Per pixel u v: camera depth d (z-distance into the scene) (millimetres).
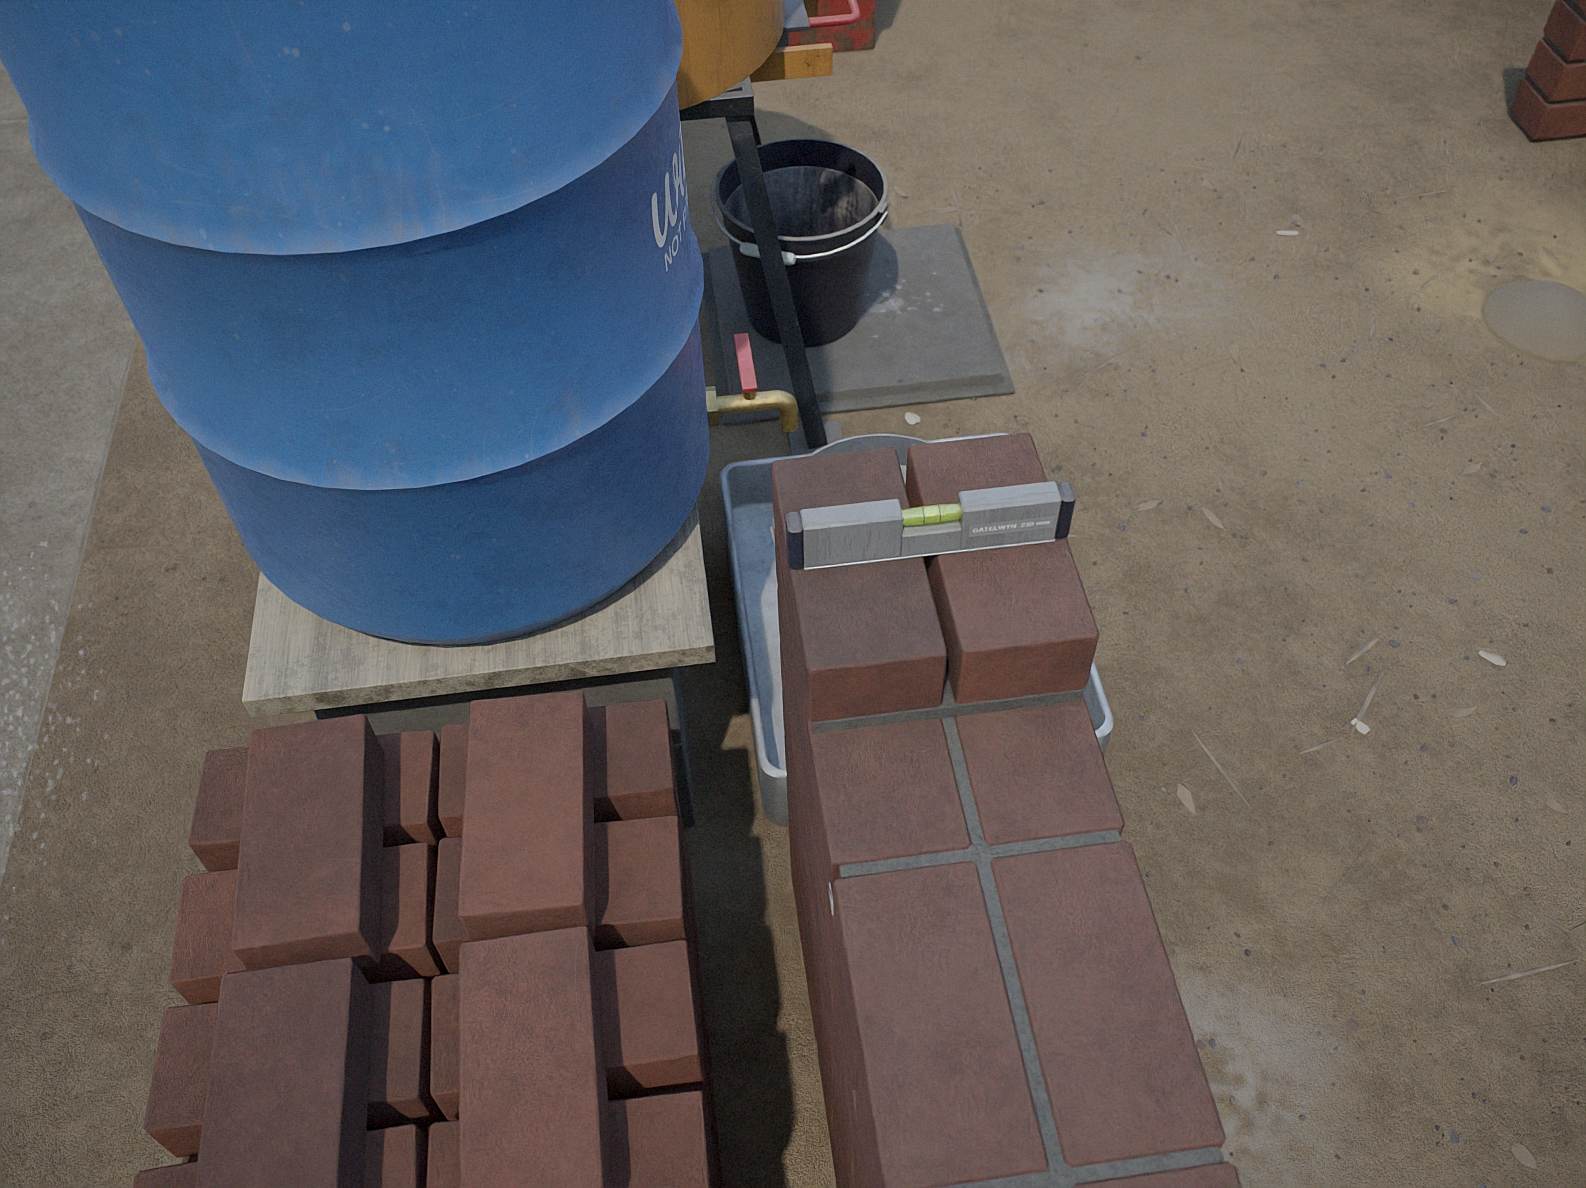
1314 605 2057
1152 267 2558
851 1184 1260
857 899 1030
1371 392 2339
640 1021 1210
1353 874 1782
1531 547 2119
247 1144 1077
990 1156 913
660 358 1347
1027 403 2339
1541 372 2362
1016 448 1201
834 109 2905
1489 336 2421
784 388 2321
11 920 1779
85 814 1875
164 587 2123
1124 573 2103
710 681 1992
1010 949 1007
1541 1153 1562
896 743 1115
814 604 1097
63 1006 1705
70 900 1795
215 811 1351
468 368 1187
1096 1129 922
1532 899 1756
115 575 2140
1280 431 2286
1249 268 2551
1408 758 1889
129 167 1038
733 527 2005
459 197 1067
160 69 954
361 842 1244
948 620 1107
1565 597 2057
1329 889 1770
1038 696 1124
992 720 1127
